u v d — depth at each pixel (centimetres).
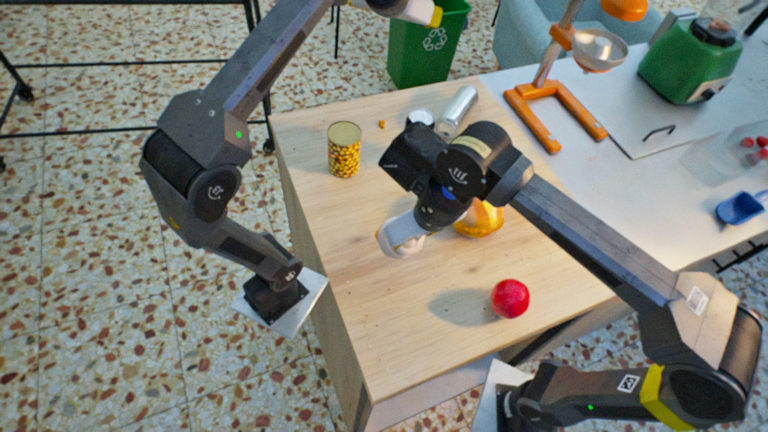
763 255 214.0
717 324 34.6
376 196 94.9
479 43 294.9
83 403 143.0
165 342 157.2
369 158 101.3
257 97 40.8
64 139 206.0
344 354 91.8
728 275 204.3
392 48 244.9
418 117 89.7
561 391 55.3
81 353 151.8
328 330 112.0
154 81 236.4
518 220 95.6
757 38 157.7
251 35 40.0
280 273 63.7
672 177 109.4
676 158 113.8
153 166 41.3
